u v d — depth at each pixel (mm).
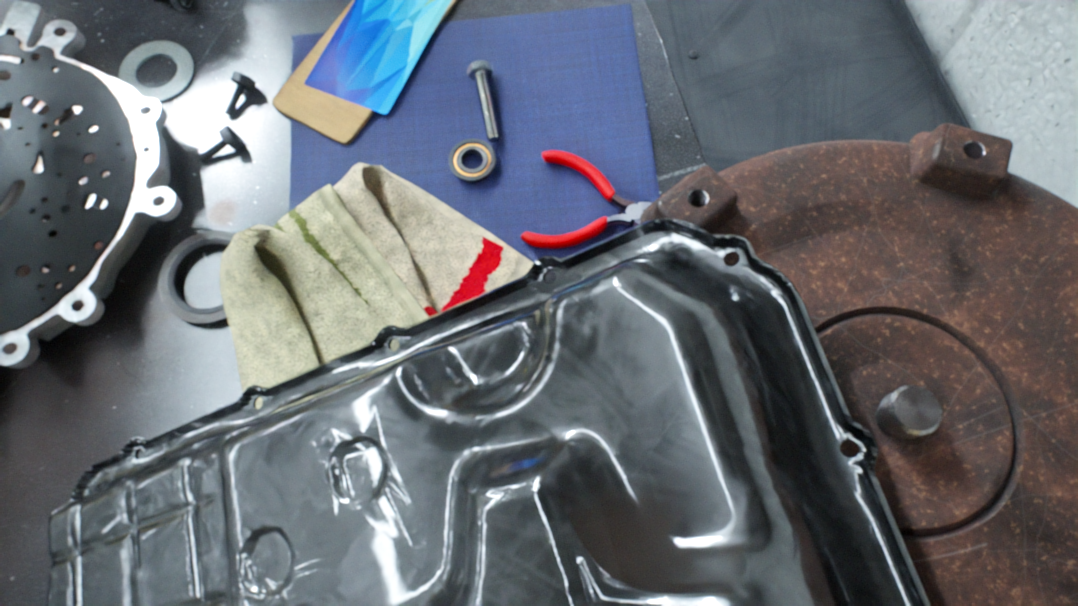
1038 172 474
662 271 284
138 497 375
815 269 336
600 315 268
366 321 434
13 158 494
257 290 431
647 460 250
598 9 566
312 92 542
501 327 309
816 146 357
